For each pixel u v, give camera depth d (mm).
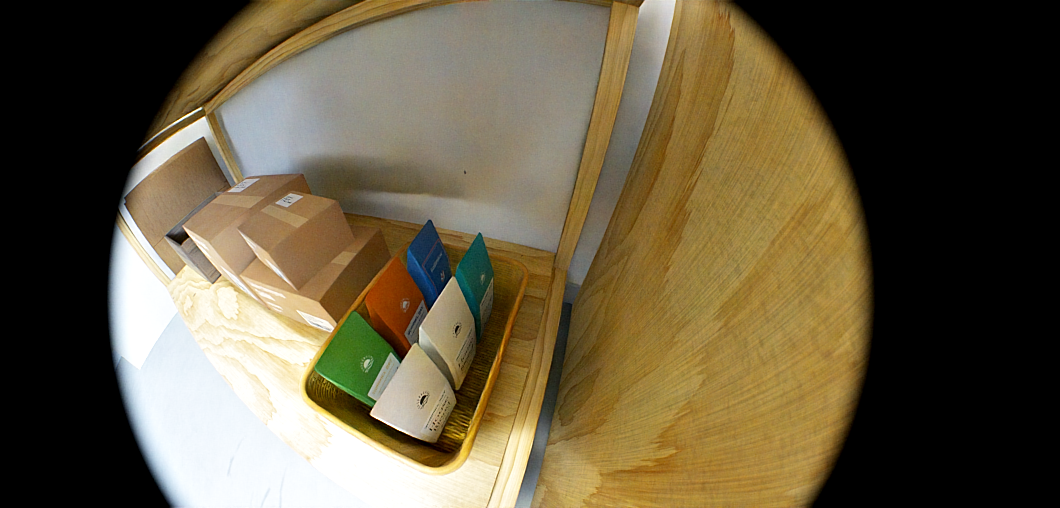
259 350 427
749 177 104
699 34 127
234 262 379
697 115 169
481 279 361
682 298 181
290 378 396
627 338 285
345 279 404
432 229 376
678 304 186
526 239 694
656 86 285
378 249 490
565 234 555
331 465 305
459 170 585
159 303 593
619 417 234
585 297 625
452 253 456
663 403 165
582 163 414
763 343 84
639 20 215
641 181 345
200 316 471
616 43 232
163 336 603
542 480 435
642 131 371
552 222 620
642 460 160
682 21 154
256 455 429
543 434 546
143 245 449
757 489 53
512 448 361
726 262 129
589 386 378
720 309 128
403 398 216
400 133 539
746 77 83
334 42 350
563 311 799
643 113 344
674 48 198
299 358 427
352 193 761
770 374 74
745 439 75
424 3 241
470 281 329
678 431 133
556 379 643
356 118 525
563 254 604
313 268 375
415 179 645
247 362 404
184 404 449
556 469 379
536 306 536
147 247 476
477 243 340
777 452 52
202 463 351
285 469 427
